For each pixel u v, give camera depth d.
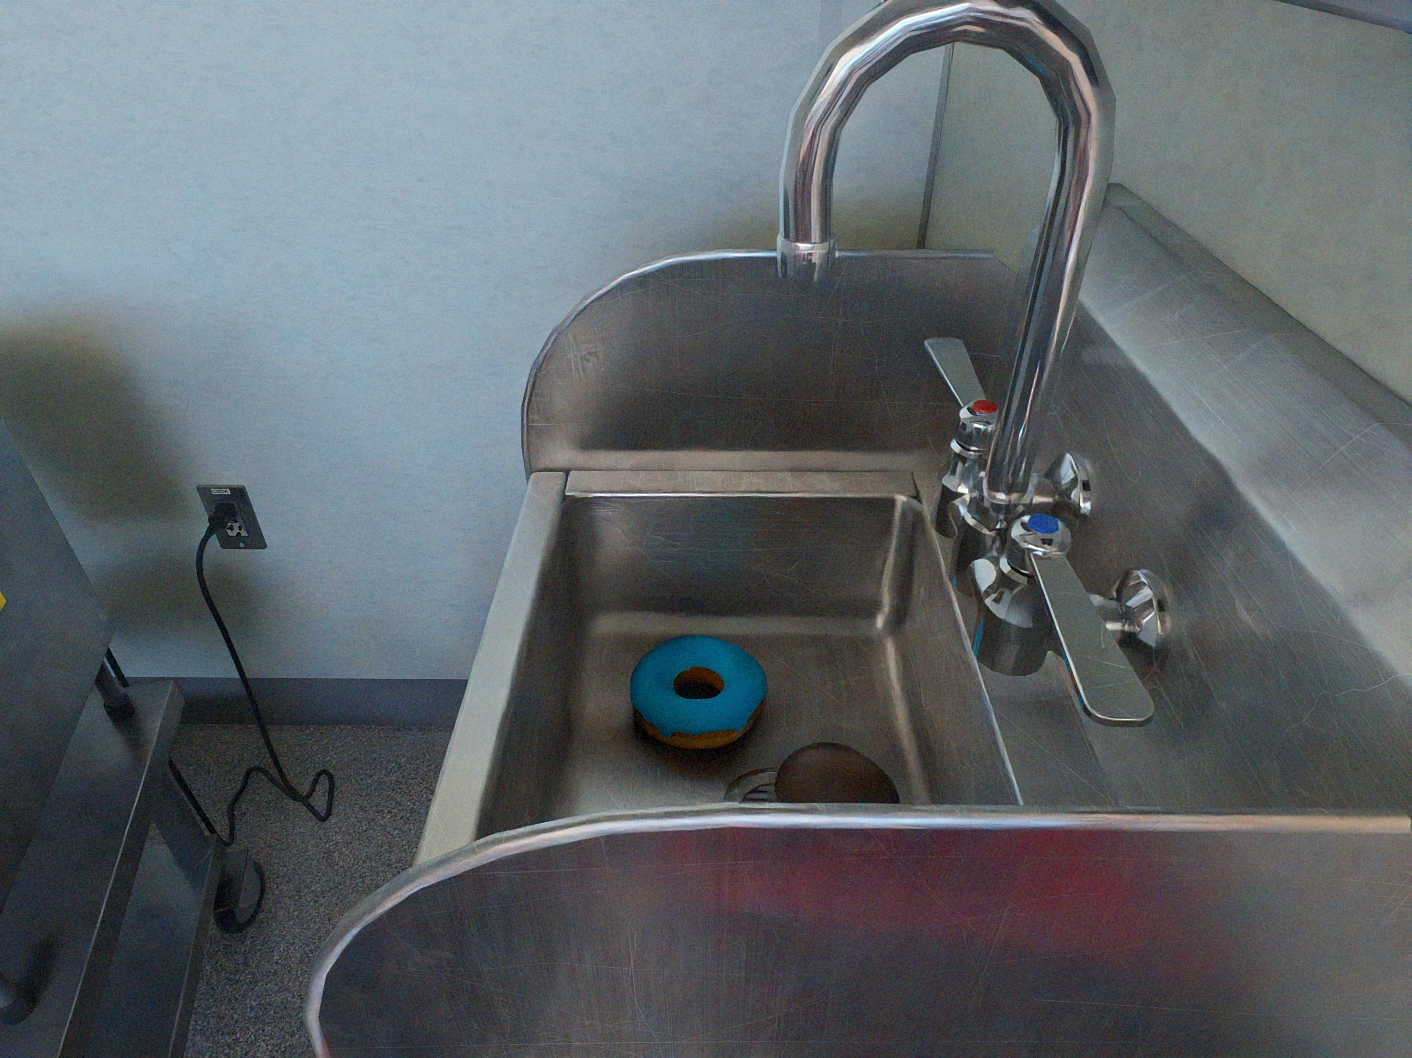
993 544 0.426
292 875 1.352
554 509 0.633
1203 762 0.356
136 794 0.925
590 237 1.056
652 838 0.237
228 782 1.490
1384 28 0.331
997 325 0.599
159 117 0.984
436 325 1.127
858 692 0.661
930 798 0.576
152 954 1.049
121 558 1.365
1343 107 0.352
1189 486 0.368
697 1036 0.306
